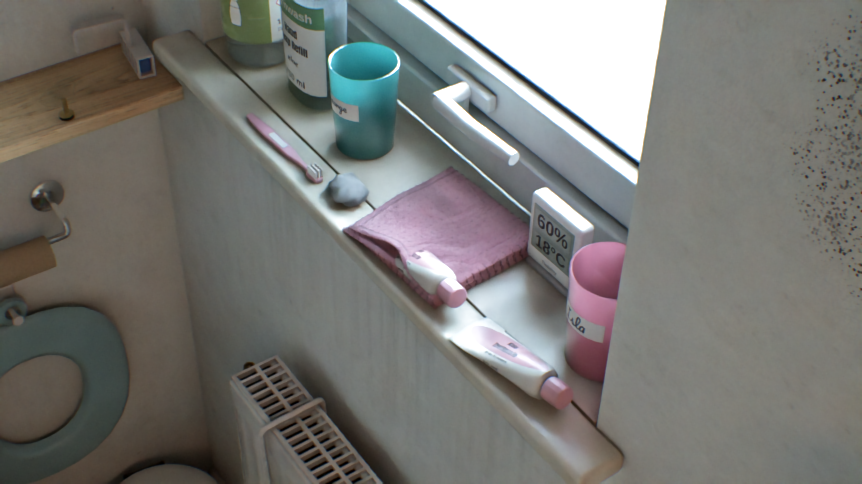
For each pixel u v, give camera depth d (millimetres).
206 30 1434
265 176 1436
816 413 778
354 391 1454
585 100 1121
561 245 1099
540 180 1171
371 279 1164
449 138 1287
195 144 1606
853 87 655
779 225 742
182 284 1895
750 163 743
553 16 1114
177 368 1994
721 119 750
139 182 1735
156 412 2023
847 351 733
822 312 739
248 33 1364
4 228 1646
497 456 1192
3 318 1690
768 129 720
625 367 943
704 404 875
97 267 1777
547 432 1003
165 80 1524
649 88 1039
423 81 1289
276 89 1367
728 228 782
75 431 1884
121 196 1731
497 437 1177
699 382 870
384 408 1394
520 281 1138
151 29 1583
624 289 905
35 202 1642
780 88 700
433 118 1300
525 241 1158
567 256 1098
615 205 1105
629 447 982
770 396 810
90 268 1771
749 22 701
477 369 1055
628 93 1065
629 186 1077
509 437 1155
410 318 1121
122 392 1894
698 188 792
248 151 1313
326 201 1222
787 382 790
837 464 779
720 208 782
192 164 1648
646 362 917
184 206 1750
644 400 938
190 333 1966
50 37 1527
